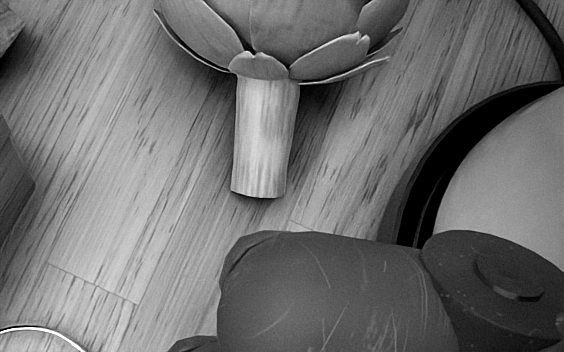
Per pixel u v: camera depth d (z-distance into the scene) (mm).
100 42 302
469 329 63
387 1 232
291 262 66
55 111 297
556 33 308
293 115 271
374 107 304
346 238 72
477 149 256
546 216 193
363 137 302
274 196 278
